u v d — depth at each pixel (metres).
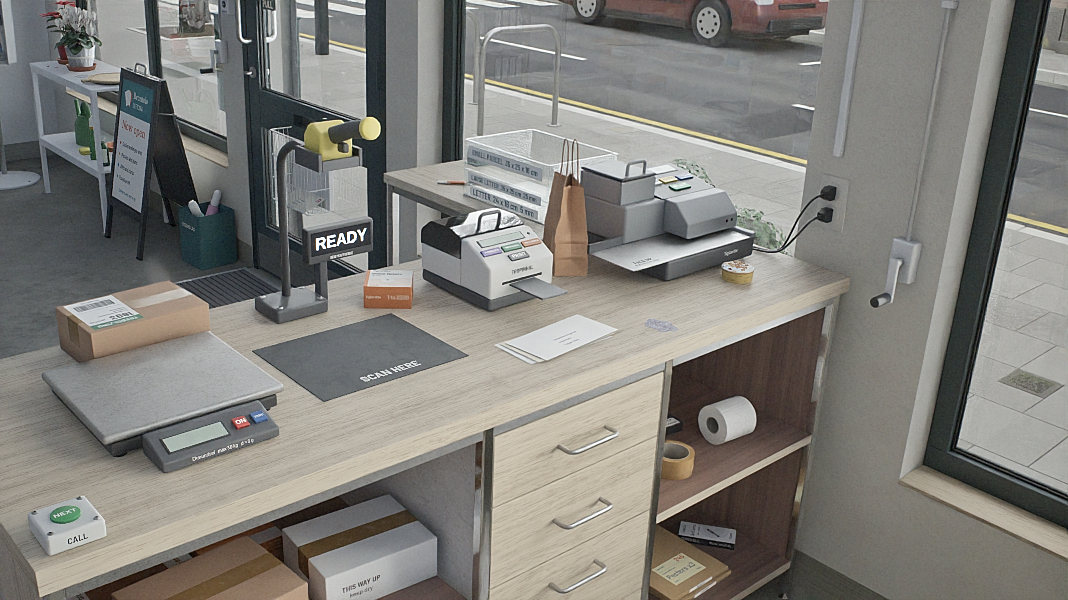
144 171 5.030
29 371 1.862
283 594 1.804
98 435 1.581
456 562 2.056
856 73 2.466
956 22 2.257
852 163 2.527
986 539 2.470
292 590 1.816
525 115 8.699
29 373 1.855
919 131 2.379
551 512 2.048
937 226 2.396
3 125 6.621
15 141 6.701
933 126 2.351
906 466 2.625
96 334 1.831
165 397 1.696
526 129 8.208
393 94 3.897
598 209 2.534
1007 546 2.432
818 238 2.647
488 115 8.632
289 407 1.787
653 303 2.314
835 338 2.673
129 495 1.511
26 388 1.801
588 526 2.145
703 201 2.582
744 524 2.934
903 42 2.360
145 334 1.900
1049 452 3.723
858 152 2.508
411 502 2.135
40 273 4.890
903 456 2.595
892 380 2.573
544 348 2.050
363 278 2.374
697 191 2.627
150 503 1.495
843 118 2.498
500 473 1.911
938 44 2.299
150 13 5.658
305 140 1.915
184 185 5.237
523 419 1.908
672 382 2.934
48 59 6.685
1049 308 5.084
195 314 1.963
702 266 2.499
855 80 2.472
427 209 3.977
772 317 2.353
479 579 1.962
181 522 1.462
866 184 2.511
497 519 1.945
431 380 1.910
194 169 5.363
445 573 2.097
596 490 2.126
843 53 2.480
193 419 1.650
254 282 4.900
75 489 1.518
